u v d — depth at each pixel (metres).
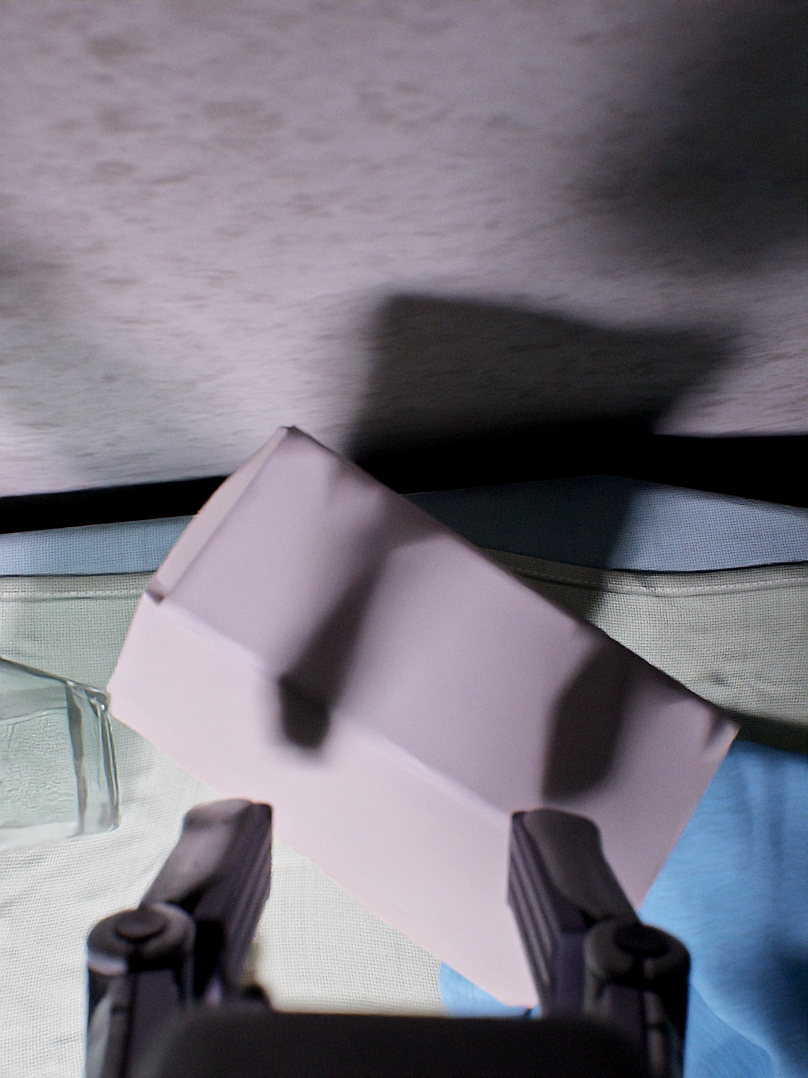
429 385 0.298
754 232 0.221
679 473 0.458
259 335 0.246
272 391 0.287
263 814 0.137
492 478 0.430
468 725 0.160
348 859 0.166
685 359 0.302
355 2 0.136
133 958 0.097
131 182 0.173
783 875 0.314
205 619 0.161
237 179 0.176
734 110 0.173
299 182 0.179
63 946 0.311
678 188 0.197
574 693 0.162
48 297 0.213
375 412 0.318
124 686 0.171
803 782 0.318
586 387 0.318
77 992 0.309
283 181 0.178
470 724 0.160
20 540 0.339
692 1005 0.314
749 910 0.307
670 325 0.272
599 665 0.164
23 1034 0.305
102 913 0.314
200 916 0.107
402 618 0.163
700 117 0.174
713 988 0.295
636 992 0.095
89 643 0.330
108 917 0.104
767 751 0.320
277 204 0.186
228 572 0.163
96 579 0.335
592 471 0.437
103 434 0.309
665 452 0.419
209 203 0.183
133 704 0.171
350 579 0.165
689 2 0.144
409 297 0.234
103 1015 0.092
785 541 0.351
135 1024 0.087
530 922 0.121
